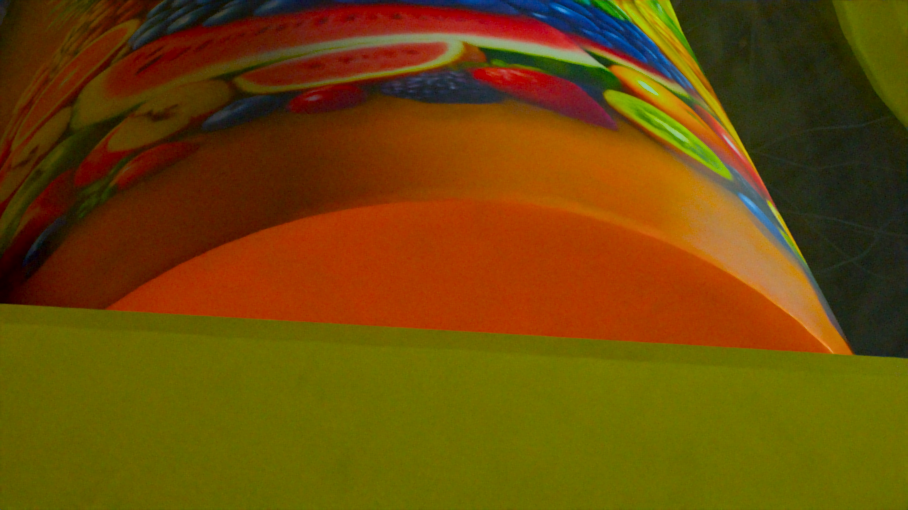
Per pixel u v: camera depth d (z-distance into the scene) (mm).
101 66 178
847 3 251
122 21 186
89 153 159
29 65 204
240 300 129
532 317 131
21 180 170
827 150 263
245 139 144
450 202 129
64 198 154
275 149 140
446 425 96
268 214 130
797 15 258
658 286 131
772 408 99
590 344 107
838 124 262
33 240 152
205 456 92
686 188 145
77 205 150
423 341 105
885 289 268
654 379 102
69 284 137
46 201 158
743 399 100
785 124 261
